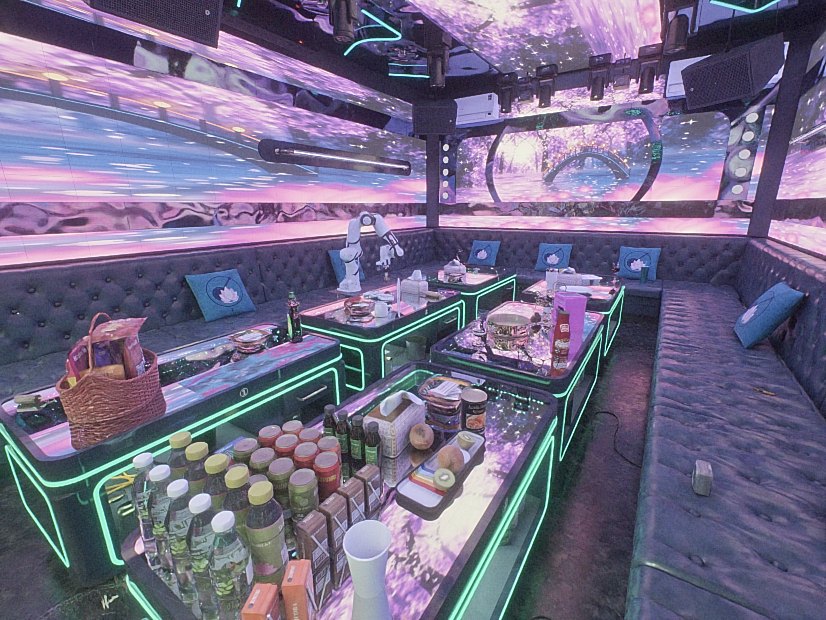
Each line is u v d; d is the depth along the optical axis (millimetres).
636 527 1110
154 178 2923
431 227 6421
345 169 4563
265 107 3609
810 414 1641
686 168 4393
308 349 1942
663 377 1996
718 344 2507
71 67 2448
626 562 1433
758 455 1377
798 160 3410
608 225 4962
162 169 2960
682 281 4444
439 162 6073
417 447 1121
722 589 900
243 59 3371
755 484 1237
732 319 2992
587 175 4965
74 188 2541
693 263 4411
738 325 2587
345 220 4708
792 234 3241
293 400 1801
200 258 3145
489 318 2251
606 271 4921
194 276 3059
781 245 3343
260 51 3492
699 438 1478
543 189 5302
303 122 3992
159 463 1724
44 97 2364
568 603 1287
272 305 3527
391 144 5250
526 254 5472
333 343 2024
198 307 3152
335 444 1019
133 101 2746
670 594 890
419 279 3145
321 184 4310
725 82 3262
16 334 2275
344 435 1087
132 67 2713
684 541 1033
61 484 1116
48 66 2360
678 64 4054
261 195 3701
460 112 5469
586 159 4930
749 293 3525
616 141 4707
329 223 4493
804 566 961
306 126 4030
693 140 4303
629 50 4184
